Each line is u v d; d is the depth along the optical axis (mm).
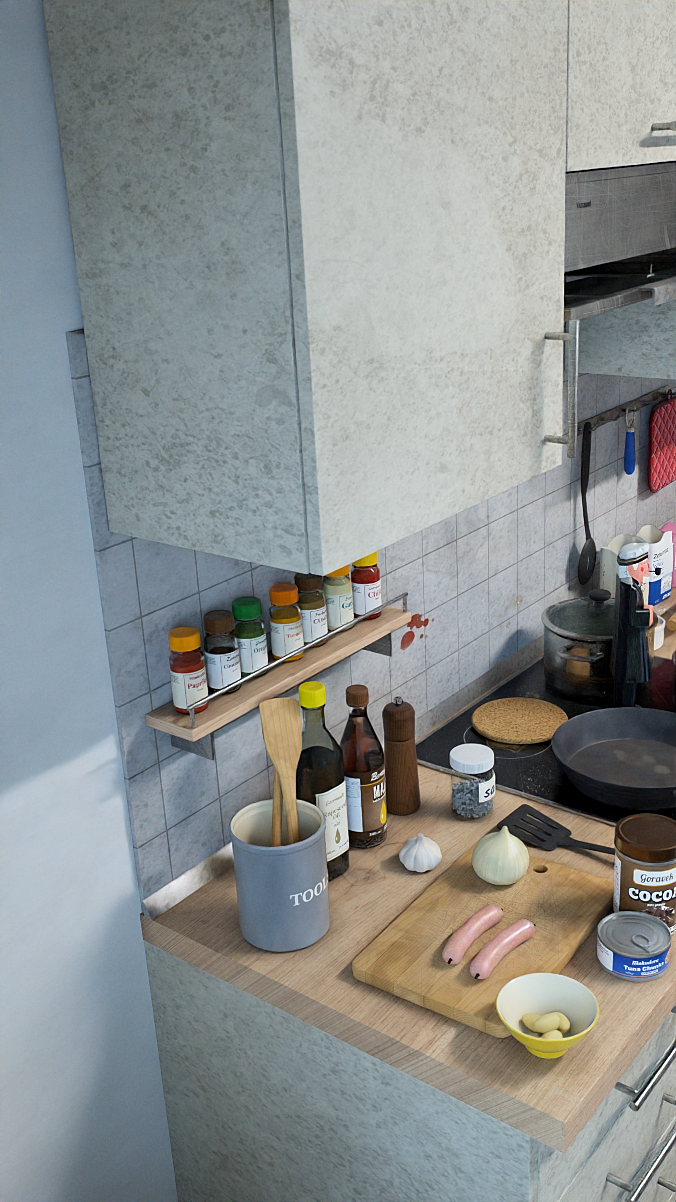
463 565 2027
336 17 1064
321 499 1172
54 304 1281
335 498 1189
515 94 1312
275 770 1516
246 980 1457
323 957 1456
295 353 1133
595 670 2045
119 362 1285
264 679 1566
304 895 1447
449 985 1368
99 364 1306
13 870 1379
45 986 1452
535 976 1328
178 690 1466
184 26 1089
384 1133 1380
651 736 1909
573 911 1486
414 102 1174
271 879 1430
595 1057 1274
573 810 1733
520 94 1320
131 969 1568
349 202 1124
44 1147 1501
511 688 2131
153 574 1457
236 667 1522
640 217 1645
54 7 1183
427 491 1317
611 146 1504
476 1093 1260
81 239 1262
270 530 1221
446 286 1274
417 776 1751
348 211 1125
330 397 1154
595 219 1545
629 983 1382
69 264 1287
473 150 1268
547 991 1326
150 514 1330
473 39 1232
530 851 1649
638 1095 1364
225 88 1082
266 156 1077
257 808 1515
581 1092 1228
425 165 1207
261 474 1204
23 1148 1472
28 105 1212
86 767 1440
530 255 1398
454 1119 1295
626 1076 1432
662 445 2518
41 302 1268
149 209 1187
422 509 1316
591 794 1752
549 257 1433
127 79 1152
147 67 1132
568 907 1494
